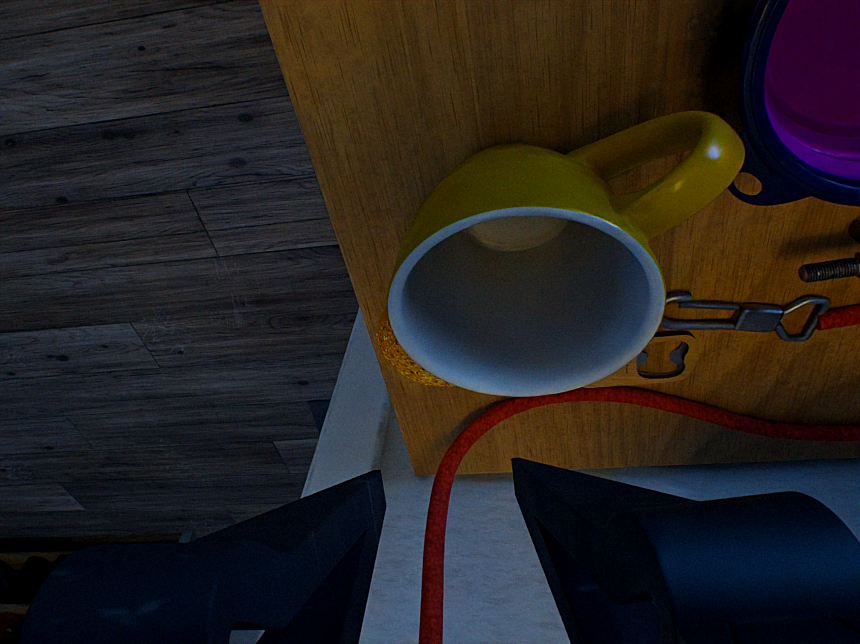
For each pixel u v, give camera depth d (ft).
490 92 0.840
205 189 3.786
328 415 1.721
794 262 0.994
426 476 1.536
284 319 4.466
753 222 0.950
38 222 4.023
